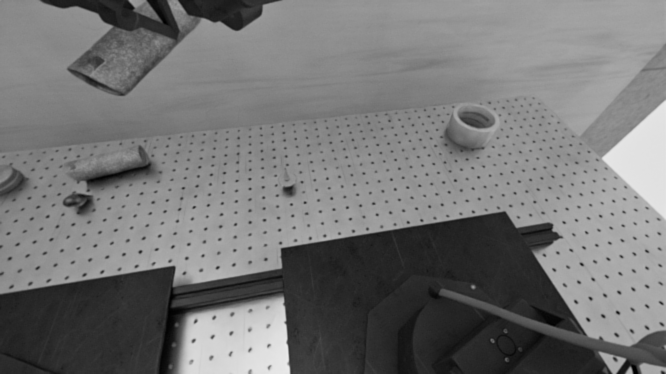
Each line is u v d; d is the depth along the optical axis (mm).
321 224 507
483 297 309
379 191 545
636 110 1076
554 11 714
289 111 817
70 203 492
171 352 376
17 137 739
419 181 562
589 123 1090
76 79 651
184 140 626
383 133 648
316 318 370
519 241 443
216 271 444
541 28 745
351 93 804
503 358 224
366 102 838
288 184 528
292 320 368
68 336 353
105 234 481
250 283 408
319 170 577
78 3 241
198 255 460
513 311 245
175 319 401
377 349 341
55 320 365
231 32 628
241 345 382
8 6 529
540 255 468
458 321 294
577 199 540
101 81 237
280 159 594
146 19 230
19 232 481
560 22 740
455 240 443
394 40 704
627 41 822
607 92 973
